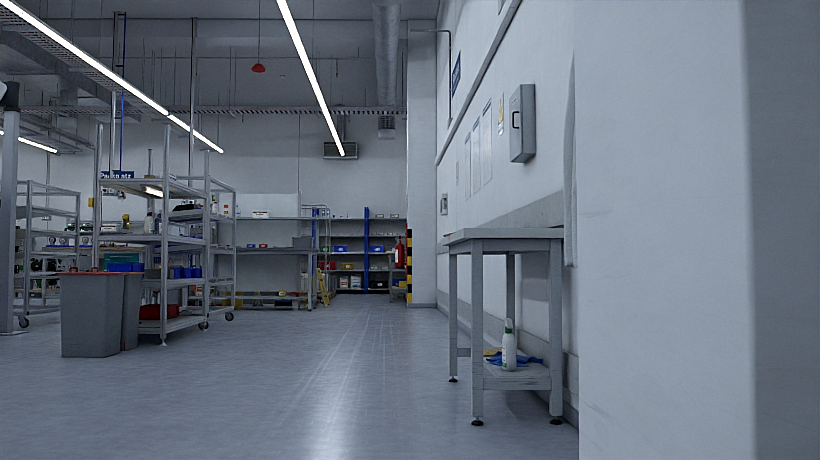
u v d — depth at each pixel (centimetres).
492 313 464.0
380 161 1552.8
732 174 56.7
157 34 994.1
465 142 624.3
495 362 296.2
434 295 981.3
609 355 88.5
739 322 55.5
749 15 55.2
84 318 447.1
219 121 1545.8
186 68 1251.3
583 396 100.2
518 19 372.2
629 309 81.3
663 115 71.2
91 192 1527.6
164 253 517.4
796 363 53.7
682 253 66.5
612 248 87.6
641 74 77.4
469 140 593.7
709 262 60.9
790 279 54.1
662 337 71.3
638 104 78.4
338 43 1027.4
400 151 1555.5
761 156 54.6
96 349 446.9
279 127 1549.5
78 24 991.1
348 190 1546.8
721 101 58.6
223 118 1546.5
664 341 70.8
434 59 1000.2
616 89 86.0
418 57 999.5
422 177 990.0
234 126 1546.3
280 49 1143.5
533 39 333.8
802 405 53.6
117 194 955.2
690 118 64.7
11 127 598.2
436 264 983.8
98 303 447.6
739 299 55.5
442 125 893.0
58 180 1526.6
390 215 1491.2
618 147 85.3
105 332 448.1
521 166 364.3
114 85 927.5
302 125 1551.5
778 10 55.3
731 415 56.6
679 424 66.9
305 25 1002.0
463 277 642.3
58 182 1526.4
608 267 89.1
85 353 446.6
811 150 54.7
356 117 1556.5
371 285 1480.4
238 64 1228.2
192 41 994.0
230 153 1542.7
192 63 990.4
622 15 83.6
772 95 54.9
